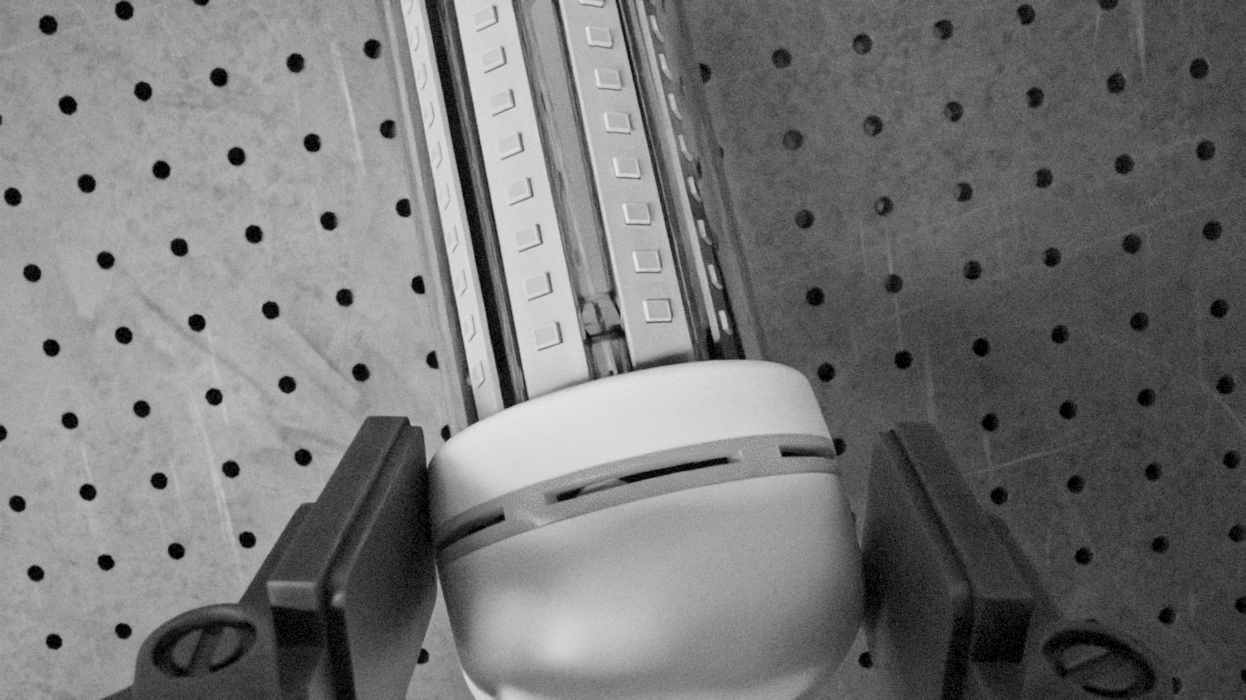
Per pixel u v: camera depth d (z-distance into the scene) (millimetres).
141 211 311
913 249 306
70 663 334
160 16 302
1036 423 313
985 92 298
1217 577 318
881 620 125
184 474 323
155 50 304
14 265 315
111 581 329
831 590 117
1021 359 310
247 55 303
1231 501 314
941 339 310
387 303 313
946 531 105
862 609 126
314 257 312
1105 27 294
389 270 311
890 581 120
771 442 119
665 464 115
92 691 335
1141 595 320
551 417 117
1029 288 306
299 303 314
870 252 306
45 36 304
